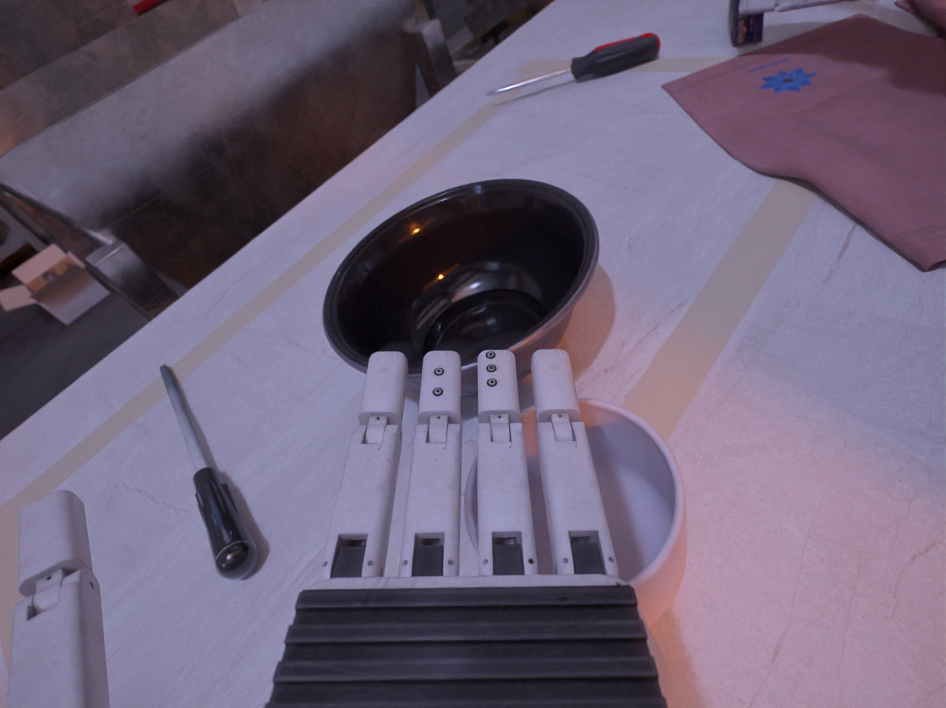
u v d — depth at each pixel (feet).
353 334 0.985
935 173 1.066
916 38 1.411
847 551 0.690
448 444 0.507
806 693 0.610
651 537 0.757
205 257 2.181
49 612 0.394
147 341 1.626
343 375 1.235
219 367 1.413
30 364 7.073
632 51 1.787
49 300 7.245
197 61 1.781
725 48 1.725
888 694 0.588
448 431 0.520
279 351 1.377
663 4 2.144
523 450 0.504
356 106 2.431
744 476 0.795
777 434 0.822
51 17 3.211
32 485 1.324
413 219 1.162
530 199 1.079
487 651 0.325
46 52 3.237
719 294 1.044
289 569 0.933
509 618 0.343
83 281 7.468
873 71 1.370
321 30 2.097
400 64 2.522
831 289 0.971
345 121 2.423
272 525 1.009
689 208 1.247
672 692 0.526
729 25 1.829
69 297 7.407
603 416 0.721
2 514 1.283
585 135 1.631
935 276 0.921
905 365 0.832
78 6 3.285
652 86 1.708
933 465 0.726
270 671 0.822
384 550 0.441
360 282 1.095
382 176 1.889
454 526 0.438
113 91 1.633
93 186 1.713
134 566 1.048
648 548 0.750
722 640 0.669
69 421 1.465
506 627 0.333
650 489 0.778
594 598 0.349
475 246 1.207
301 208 1.922
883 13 1.563
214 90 1.874
